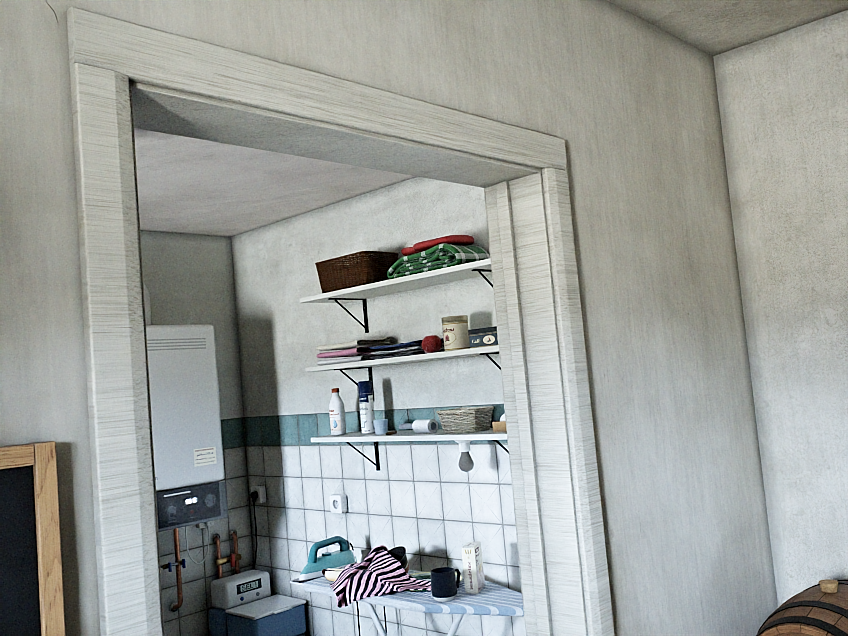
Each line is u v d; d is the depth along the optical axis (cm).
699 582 187.0
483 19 151.9
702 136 217.3
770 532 218.4
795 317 213.8
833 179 207.3
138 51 97.8
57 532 84.2
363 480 359.8
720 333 211.0
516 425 163.6
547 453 158.4
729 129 225.8
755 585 208.5
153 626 91.0
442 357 298.8
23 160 88.0
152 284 395.0
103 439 89.2
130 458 91.1
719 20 204.6
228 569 406.8
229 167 298.4
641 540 170.9
